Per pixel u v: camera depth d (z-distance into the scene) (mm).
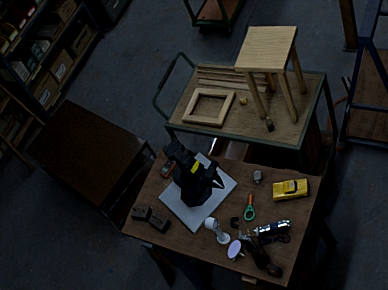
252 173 2838
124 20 5717
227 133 3020
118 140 3894
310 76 3013
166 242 2802
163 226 2812
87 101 5106
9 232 4467
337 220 3263
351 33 3945
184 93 3375
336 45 4168
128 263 3744
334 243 3150
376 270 2957
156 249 2897
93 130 4087
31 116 4840
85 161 3911
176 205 2906
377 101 3538
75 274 3882
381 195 3229
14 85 4892
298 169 3247
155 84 4817
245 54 2665
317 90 2929
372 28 2670
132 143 3811
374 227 3123
